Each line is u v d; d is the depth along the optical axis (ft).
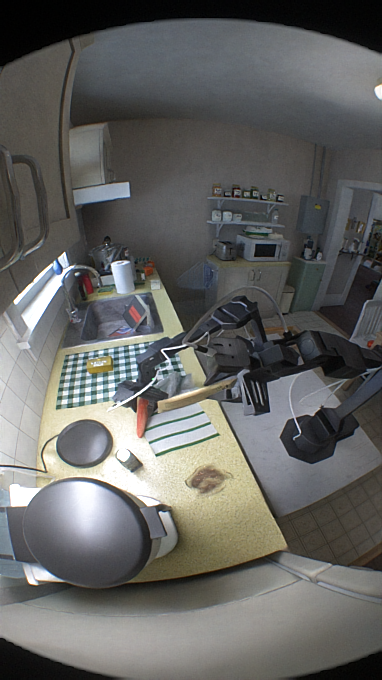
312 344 0.911
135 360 2.915
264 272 7.337
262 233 6.890
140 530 0.621
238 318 2.026
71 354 2.982
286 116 2.868
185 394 1.257
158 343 1.990
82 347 3.119
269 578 0.769
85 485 0.750
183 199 5.832
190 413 2.279
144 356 1.871
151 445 1.960
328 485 1.789
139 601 0.623
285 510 1.624
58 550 0.475
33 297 2.846
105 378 2.637
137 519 0.660
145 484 1.644
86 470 1.689
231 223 6.297
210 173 5.309
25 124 0.303
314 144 4.689
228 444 1.997
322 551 2.600
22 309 2.484
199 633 0.240
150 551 0.567
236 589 0.709
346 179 5.243
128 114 2.861
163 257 7.221
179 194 5.669
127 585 0.966
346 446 2.142
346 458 2.018
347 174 5.063
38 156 0.559
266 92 1.746
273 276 7.560
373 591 0.233
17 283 0.586
